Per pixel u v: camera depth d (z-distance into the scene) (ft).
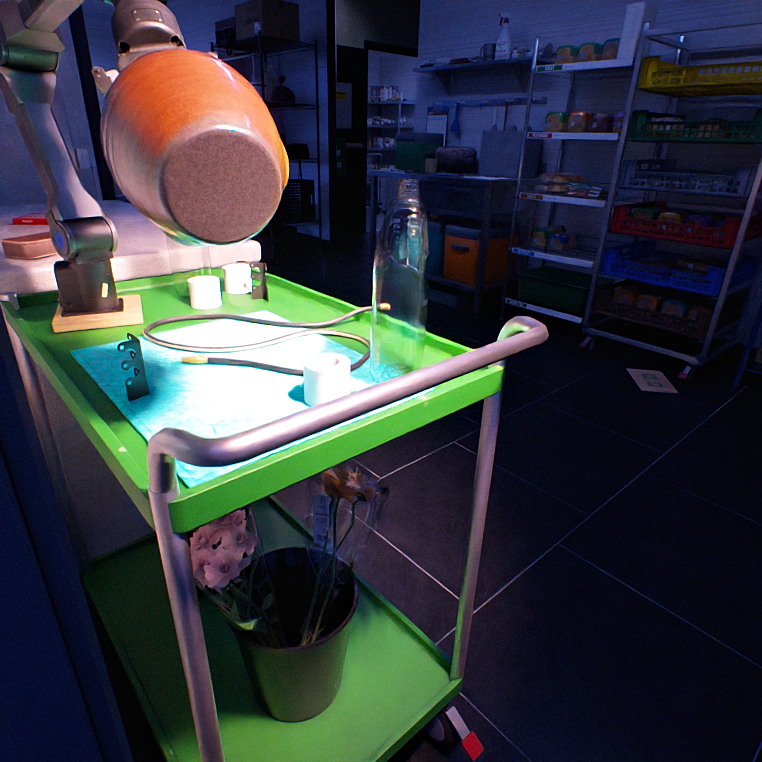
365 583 3.935
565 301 10.770
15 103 2.657
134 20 1.850
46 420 3.457
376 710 3.129
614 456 6.775
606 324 11.655
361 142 20.802
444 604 4.551
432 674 3.348
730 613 4.534
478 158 13.059
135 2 1.882
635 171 8.644
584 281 11.532
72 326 2.817
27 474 0.498
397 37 20.294
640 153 10.245
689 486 6.217
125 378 2.274
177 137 1.293
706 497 6.030
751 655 4.163
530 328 2.129
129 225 5.287
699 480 6.334
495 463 6.563
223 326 2.921
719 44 8.711
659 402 8.235
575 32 10.564
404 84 33.878
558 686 3.888
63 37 6.817
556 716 3.684
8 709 0.544
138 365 2.064
